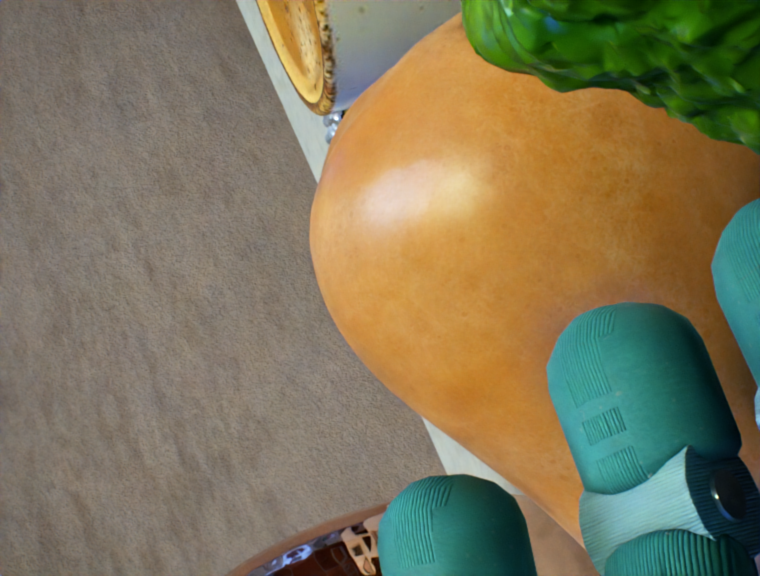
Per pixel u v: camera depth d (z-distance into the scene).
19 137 0.796
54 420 0.715
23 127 0.799
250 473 0.701
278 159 0.788
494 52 0.108
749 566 0.168
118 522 0.689
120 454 0.706
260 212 0.772
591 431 0.174
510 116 0.200
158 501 0.694
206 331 0.738
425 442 0.708
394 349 0.215
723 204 0.204
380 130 0.210
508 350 0.206
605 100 0.201
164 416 0.715
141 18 0.835
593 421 0.173
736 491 0.172
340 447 0.707
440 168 0.202
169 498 0.695
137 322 0.741
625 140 0.199
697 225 0.202
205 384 0.724
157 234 0.765
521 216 0.199
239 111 0.803
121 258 0.759
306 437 0.710
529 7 0.102
